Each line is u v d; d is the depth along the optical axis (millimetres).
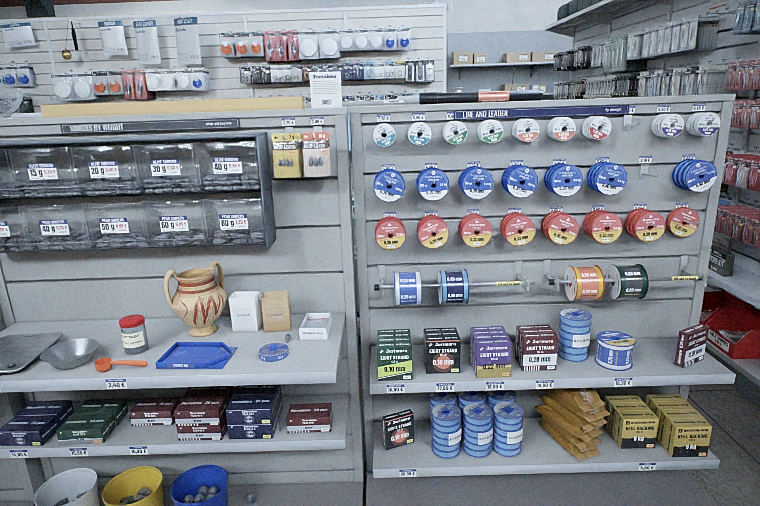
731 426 2169
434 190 1440
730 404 2321
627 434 1548
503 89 6593
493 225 1545
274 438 1441
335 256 1521
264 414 1420
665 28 3097
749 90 2546
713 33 2850
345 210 1476
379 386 1431
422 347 1636
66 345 1347
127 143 1428
